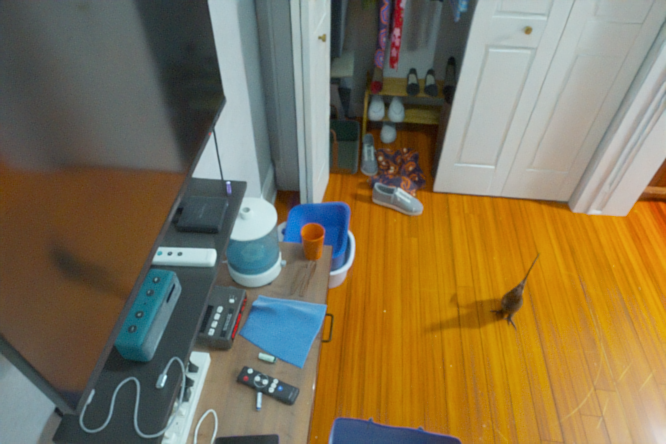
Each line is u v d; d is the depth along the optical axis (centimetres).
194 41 85.7
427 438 138.0
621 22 186.7
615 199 243.7
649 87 197.9
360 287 218.3
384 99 305.5
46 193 48.8
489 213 252.3
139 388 81.4
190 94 85.8
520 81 209.0
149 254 74.2
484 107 220.2
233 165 179.1
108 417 77.8
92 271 58.6
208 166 150.5
